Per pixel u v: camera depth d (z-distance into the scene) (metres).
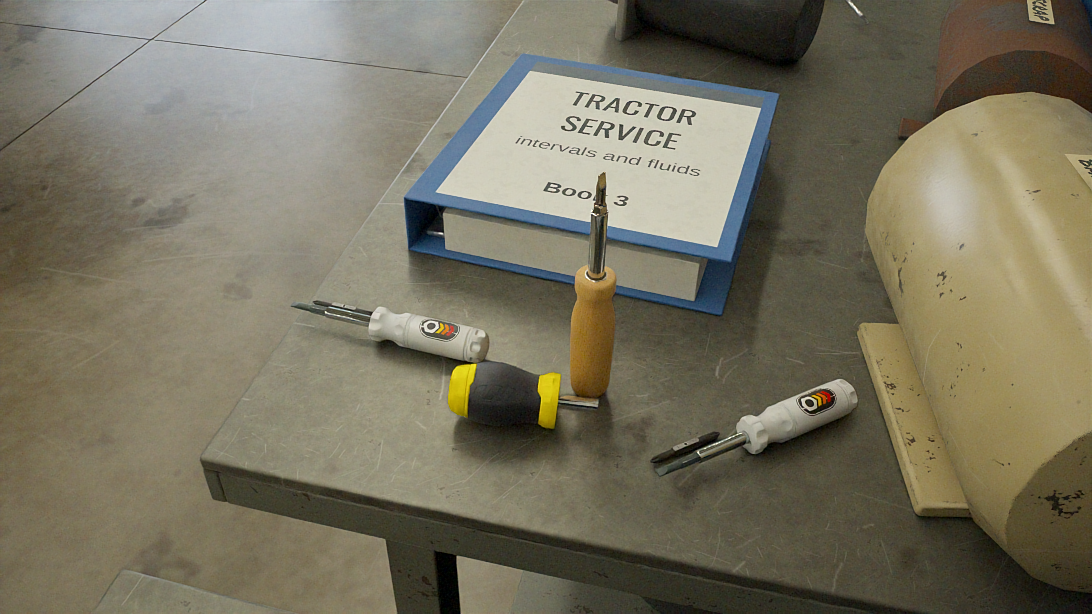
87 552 1.556
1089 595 0.552
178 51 3.063
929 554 0.574
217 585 1.514
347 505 0.617
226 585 1.514
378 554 1.567
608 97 0.915
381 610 1.485
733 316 0.748
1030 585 0.557
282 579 1.526
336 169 2.505
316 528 1.606
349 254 0.803
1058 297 0.486
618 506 0.600
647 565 0.581
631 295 0.763
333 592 1.509
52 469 1.693
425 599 0.855
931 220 0.597
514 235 0.773
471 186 0.787
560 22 1.191
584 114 0.888
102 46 3.090
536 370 0.696
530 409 0.630
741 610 0.584
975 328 0.522
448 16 3.308
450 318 0.741
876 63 1.116
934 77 1.091
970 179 0.586
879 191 0.673
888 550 0.576
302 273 2.154
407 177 0.900
